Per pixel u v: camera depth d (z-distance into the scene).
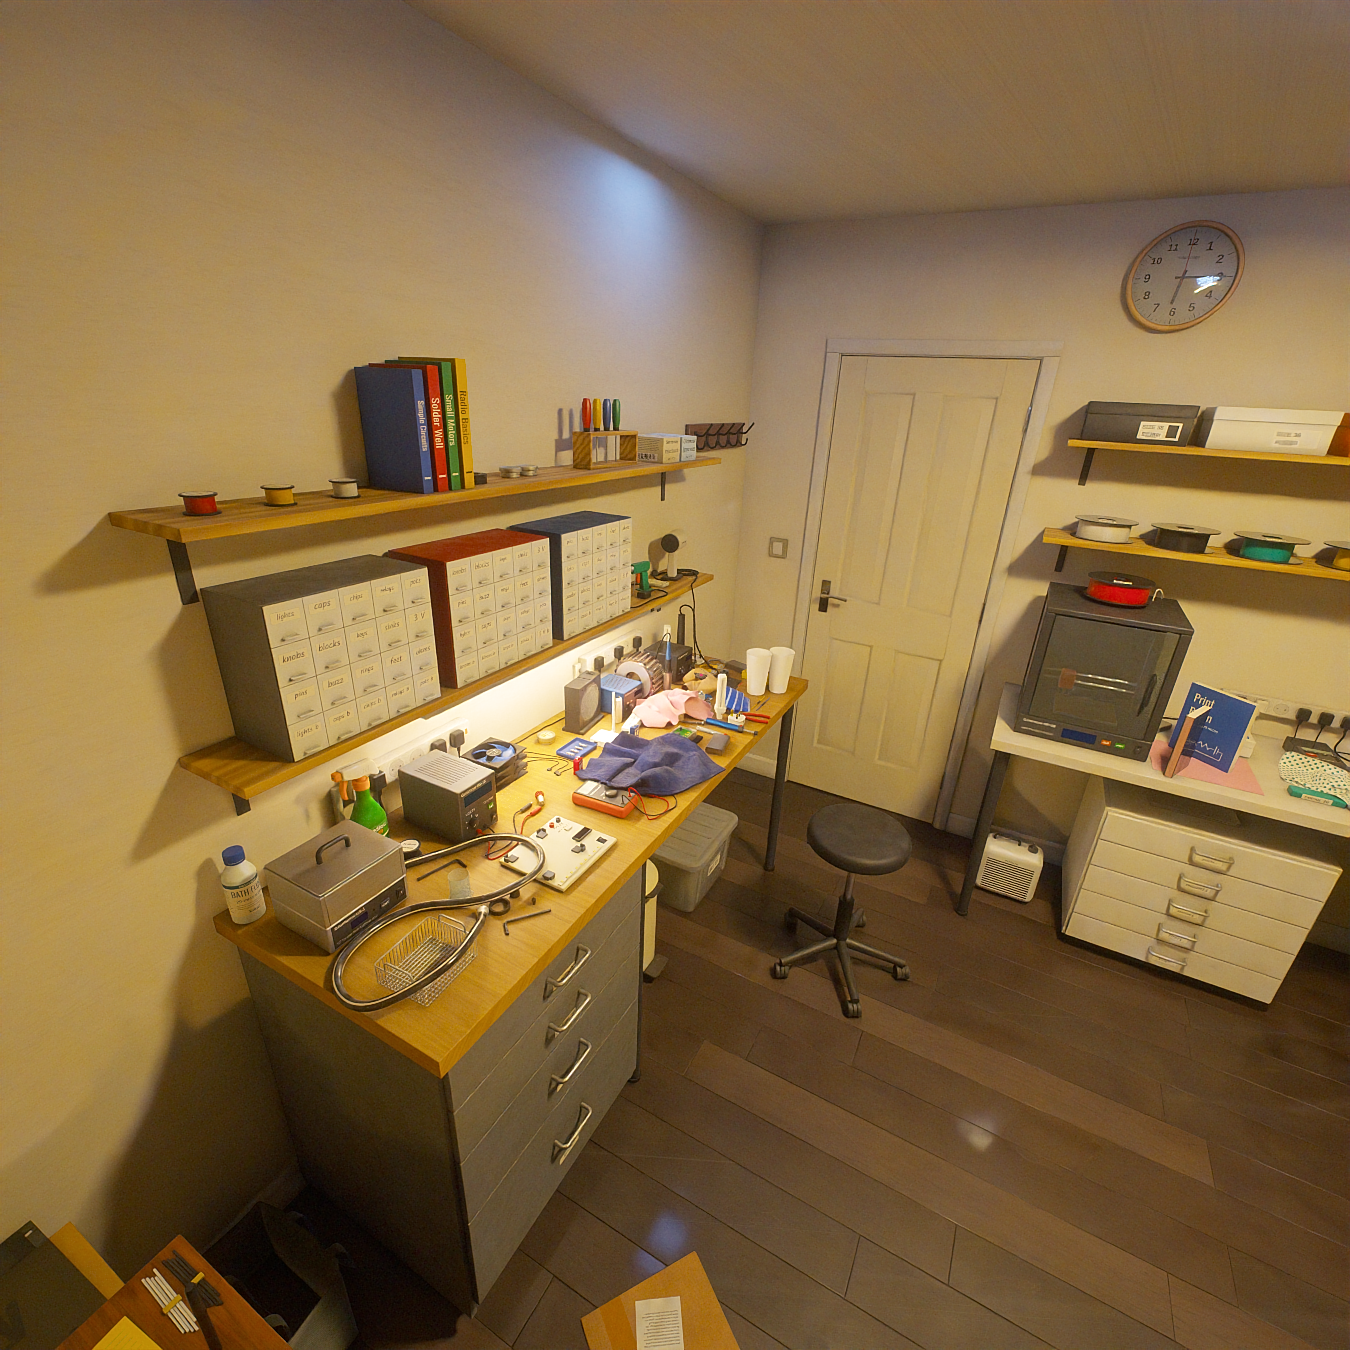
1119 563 2.457
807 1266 1.527
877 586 2.919
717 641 3.190
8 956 1.010
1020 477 2.506
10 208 0.837
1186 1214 1.663
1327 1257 1.591
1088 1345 1.420
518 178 1.526
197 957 1.271
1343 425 1.995
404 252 1.320
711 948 2.391
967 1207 1.655
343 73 1.146
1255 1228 1.641
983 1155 1.771
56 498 0.939
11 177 0.832
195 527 0.932
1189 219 2.074
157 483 1.041
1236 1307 1.494
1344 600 2.195
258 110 1.048
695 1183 1.676
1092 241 2.199
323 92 1.125
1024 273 2.311
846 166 1.940
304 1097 1.404
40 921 1.036
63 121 0.861
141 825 1.132
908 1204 1.655
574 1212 1.605
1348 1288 1.535
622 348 2.014
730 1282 1.493
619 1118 1.817
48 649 0.969
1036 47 1.255
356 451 1.325
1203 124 1.547
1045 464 2.466
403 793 1.543
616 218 1.856
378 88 1.203
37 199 0.856
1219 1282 1.535
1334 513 2.137
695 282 2.293
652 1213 1.611
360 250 1.241
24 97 0.827
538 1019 1.295
